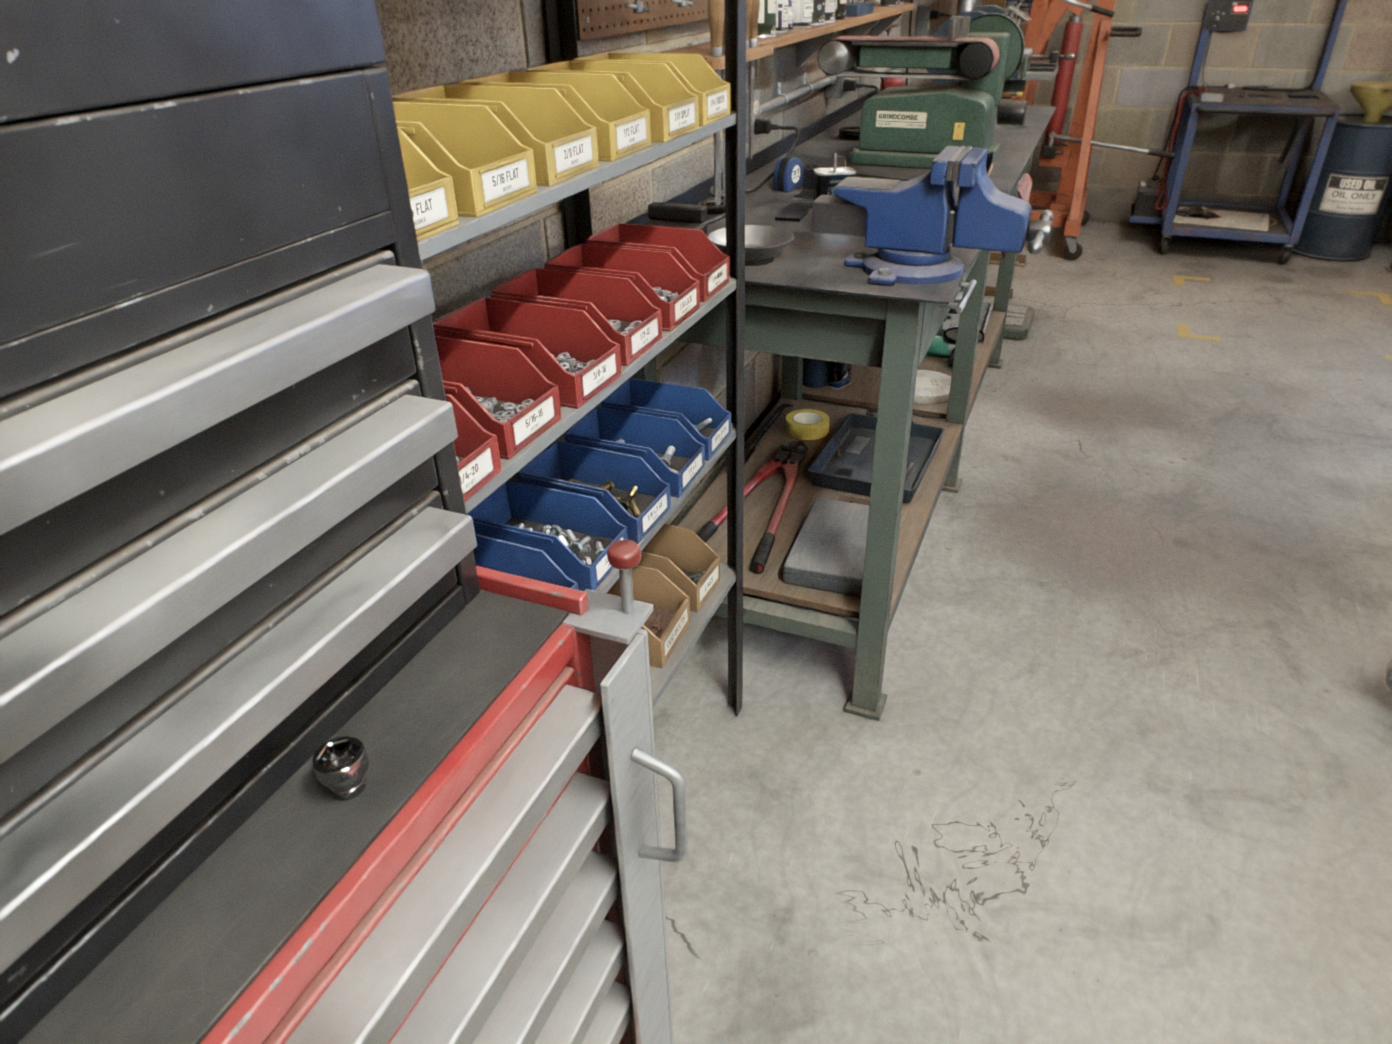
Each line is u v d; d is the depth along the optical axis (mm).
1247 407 3140
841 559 1934
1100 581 2295
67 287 363
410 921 500
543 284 1246
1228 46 4678
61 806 395
